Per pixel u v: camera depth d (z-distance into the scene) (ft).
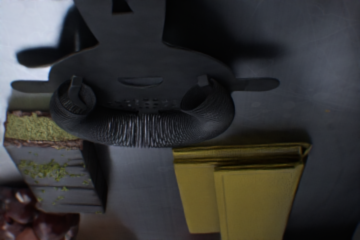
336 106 0.944
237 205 1.204
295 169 1.043
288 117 0.978
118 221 1.467
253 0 0.715
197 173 1.124
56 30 0.772
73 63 0.749
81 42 0.797
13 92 0.915
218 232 1.540
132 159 1.132
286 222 1.381
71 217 1.322
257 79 0.805
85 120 0.844
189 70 0.771
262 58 0.826
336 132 1.026
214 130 0.841
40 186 1.099
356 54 0.812
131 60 0.739
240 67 0.848
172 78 0.800
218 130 0.842
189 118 0.882
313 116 0.974
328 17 0.740
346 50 0.804
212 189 1.198
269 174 1.056
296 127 1.010
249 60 0.831
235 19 0.749
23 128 0.955
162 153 1.106
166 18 0.750
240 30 0.770
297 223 1.478
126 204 1.355
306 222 1.472
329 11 0.729
